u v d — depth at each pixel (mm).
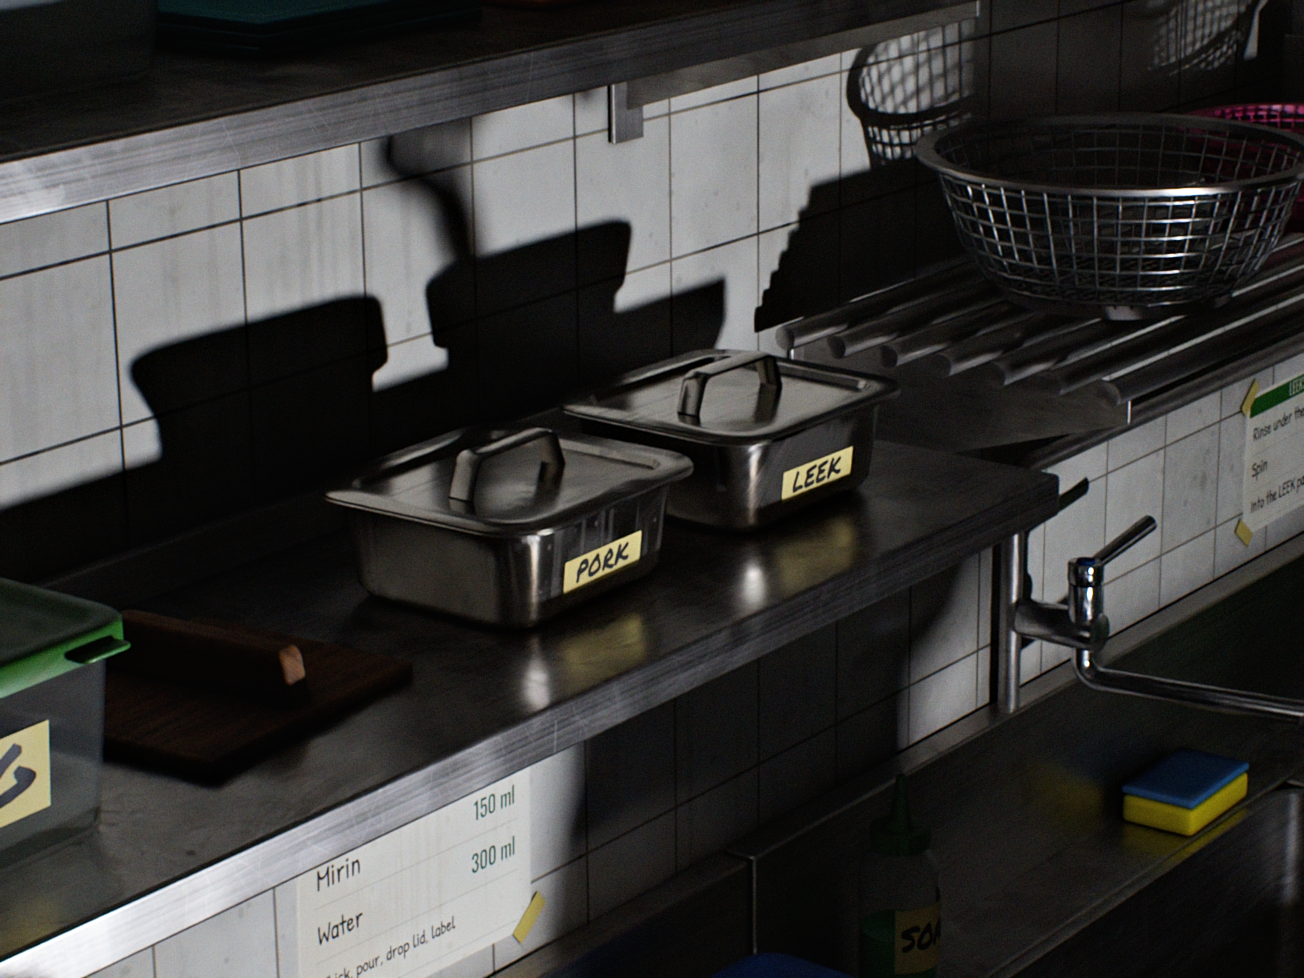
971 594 2531
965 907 2549
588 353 2081
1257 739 2898
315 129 1405
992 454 2519
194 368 1794
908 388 2223
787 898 2333
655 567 1827
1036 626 2518
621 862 2210
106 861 1435
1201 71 2687
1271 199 2177
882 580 1848
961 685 2543
